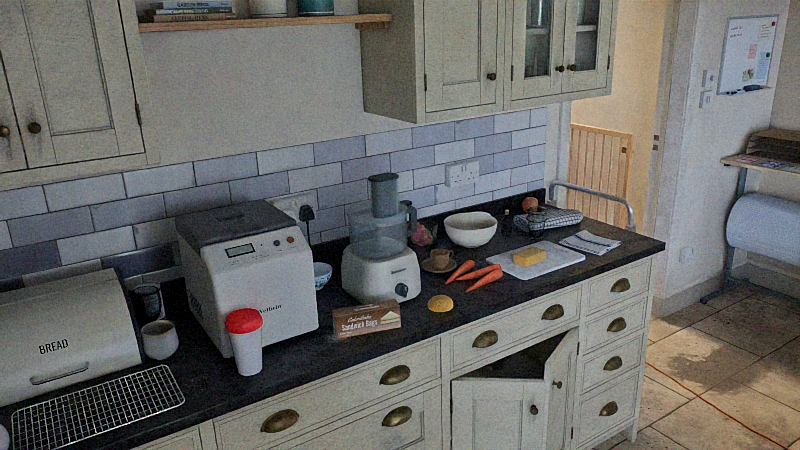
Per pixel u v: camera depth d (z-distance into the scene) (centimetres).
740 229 344.3
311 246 211.1
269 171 196.5
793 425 260.6
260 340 148.0
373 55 197.1
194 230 158.7
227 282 148.1
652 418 268.0
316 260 213.4
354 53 202.8
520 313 192.5
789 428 258.8
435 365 177.7
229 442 146.1
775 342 323.5
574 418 224.8
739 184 355.8
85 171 137.6
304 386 153.6
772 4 332.3
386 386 169.2
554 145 267.4
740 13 318.1
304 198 202.2
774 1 332.6
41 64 128.3
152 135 143.4
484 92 195.1
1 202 158.1
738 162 330.5
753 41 329.9
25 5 124.1
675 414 270.1
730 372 299.0
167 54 171.3
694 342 326.2
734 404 275.4
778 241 327.9
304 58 193.7
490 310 180.0
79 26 130.3
